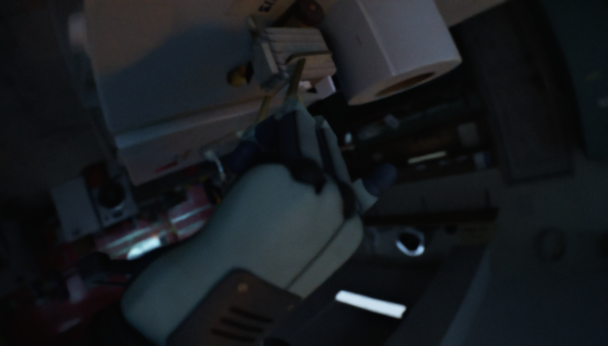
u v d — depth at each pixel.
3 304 1.224
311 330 3.103
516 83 1.837
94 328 0.067
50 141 1.442
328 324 3.118
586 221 1.593
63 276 3.446
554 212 1.881
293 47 0.202
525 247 2.223
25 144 1.197
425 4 0.206
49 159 1.699
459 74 2.091
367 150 3.595
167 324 0.059
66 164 2.077
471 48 2.051
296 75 0.185
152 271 0.064
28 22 0.486
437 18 0.212
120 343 0.052
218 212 0.068
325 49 0.224
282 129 0.090
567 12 0.997
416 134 2.867
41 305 2.931
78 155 2.075
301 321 3.391
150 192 3.204
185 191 3.857
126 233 4.551
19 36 0.500
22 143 1.155
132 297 0.061
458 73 2.074
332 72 0.226
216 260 0.064
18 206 2.107
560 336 1.254
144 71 0.211
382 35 0.213
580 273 1.668
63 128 1.420
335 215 0.076
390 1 0.202
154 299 0.060
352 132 3.197
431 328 1.853
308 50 0.211
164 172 0.867
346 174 0.090
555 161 1.751
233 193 0.068
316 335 2.961
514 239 2.320
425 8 0.206
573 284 1.626
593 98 1.082
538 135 1.828
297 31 0.207
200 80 0.298
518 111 1.919
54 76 0.885
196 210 4.296
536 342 1.382
